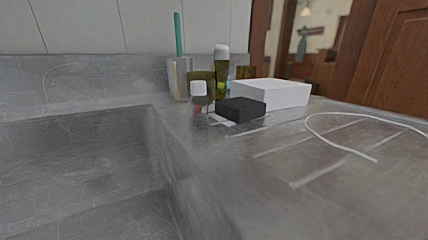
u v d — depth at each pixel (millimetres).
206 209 215
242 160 225
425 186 180
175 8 570
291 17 2391
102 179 496
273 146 258
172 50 613
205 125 335
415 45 973
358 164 216
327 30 5793
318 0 5855
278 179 191
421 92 990
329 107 440
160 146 487
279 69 2641
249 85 429
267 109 405
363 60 1182
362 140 274
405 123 339
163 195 560
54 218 471
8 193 403
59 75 475
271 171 204
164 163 477
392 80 1083
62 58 465
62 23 458
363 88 1214
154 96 563
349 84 1323
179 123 345
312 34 6176
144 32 553
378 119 357
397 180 188
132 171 532
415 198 165
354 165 214
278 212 151
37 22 437
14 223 430
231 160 225
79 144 438
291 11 2354
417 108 1017
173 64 481
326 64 3986
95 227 458
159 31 572
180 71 512
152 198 548
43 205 447
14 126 368
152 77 591
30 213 439
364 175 196
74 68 484
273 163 218
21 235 438
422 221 143
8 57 419
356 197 167
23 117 382
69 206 479
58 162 430
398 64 1046
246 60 747
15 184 404
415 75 997
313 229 137
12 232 435
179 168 313
